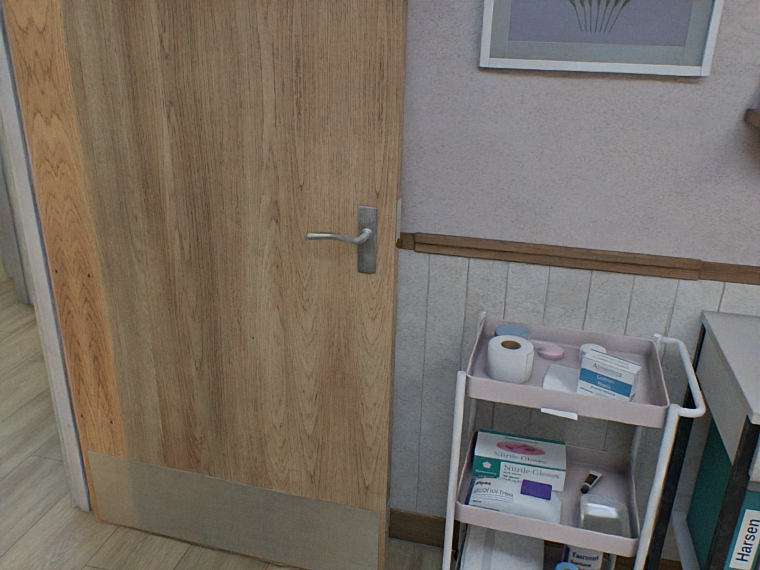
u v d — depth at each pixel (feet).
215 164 4.836
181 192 4.998
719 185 4.673
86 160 5.123
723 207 4.720
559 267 5.148
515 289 5.299
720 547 4.125
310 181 4.683
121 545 6.382
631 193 4.832
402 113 4.418
